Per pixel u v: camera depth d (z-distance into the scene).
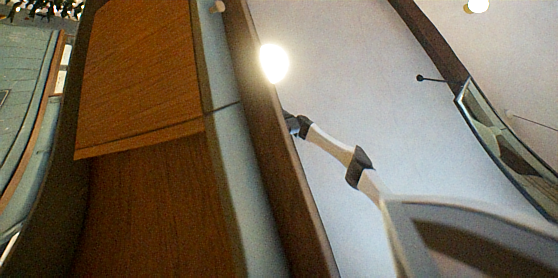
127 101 0.351
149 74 0.355
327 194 1.614
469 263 0.135
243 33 0.429
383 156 1.580
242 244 0.174
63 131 0.433
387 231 0.175
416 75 1.766
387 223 0.167
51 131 1.002
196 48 0.335
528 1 1.503
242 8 0.461
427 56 1.790
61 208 0.359
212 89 0.292
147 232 0.306
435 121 1.515
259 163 0.298
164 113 0.301
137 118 0.321
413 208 0.169
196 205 0.300
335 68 2.153
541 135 1.158
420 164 1.413
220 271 0.236
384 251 1.234
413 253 0.127
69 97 0.492
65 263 0.337
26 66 1.035
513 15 1.524
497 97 1.348
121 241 0.318
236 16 0.459
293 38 2.533
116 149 0.310
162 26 0.400
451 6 1.865
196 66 0.319
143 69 0.369
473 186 1.189
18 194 0.797
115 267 0.301
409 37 1.948
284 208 0.250
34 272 0.313
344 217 1.457
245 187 0.236
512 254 0.130
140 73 0.368
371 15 2.232
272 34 2.689
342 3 2.454
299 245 0.218
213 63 0.333
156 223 0.309
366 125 1.772
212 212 0.284
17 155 0.834
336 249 1.355
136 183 0.368
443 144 1.400
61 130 0.430
